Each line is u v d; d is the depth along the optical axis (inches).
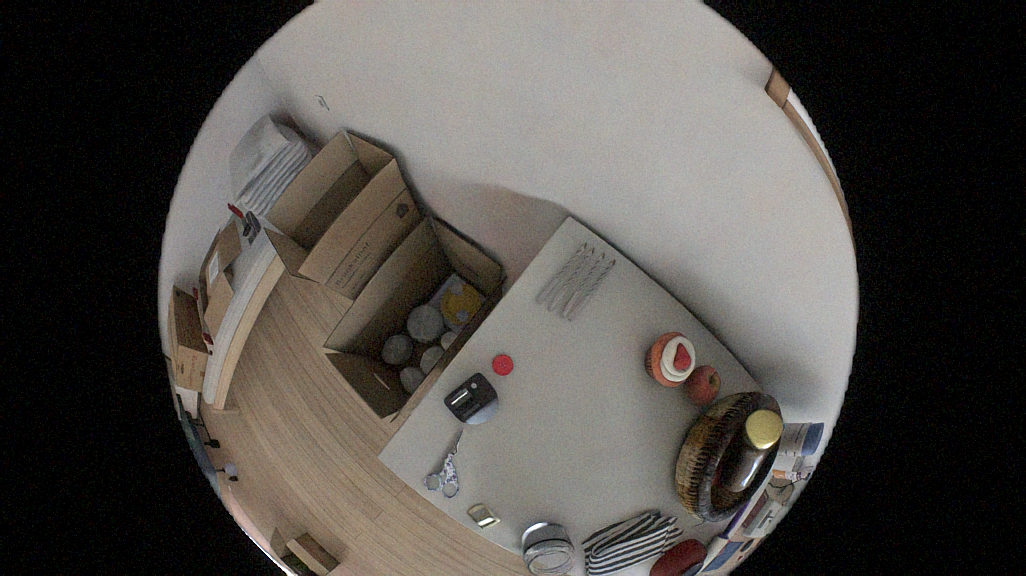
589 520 12.08
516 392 14.28
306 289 55.06
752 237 8.29
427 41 10.12
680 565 8.23
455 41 9.51
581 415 13.90
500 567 38.72
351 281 32.77
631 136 9.54
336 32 10.57
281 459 43.44
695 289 14.25
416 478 12.91
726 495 10.21
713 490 11.33
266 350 50.96
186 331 27.02
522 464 13.23
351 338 37.50
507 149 16.10
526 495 12.70
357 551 37.66
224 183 37.30
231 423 44.04
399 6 7.47
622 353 14.72
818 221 4.27
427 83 13.95
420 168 27.56
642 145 9.53
